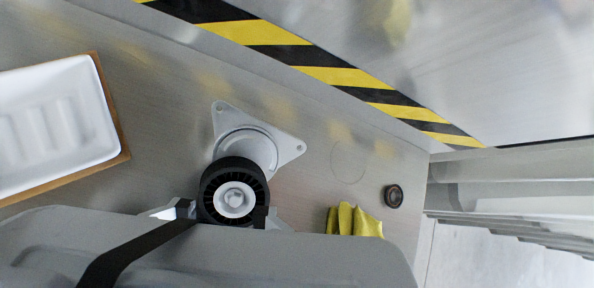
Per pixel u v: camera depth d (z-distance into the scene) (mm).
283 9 206
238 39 257
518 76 207
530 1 141
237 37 254
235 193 236
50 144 202
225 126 244
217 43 271
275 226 168
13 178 179
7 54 209
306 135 342
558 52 170
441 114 310
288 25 224
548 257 2777
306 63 275
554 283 2825
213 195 233
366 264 124
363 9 187
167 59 275
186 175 276
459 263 1931
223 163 238
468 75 227
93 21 243
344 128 368
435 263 1799
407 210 410
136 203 252
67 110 209
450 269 1875
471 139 353
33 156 197
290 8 203
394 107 323
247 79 313
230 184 230
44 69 185
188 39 273
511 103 247
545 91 214
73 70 200
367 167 380
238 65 309
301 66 283
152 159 262
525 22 156
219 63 300
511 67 200
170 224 133
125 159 219
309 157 341
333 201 351
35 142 199
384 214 388
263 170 257
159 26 257
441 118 319
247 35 248
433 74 241
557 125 260
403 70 248
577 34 153
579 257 3289
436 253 1809
